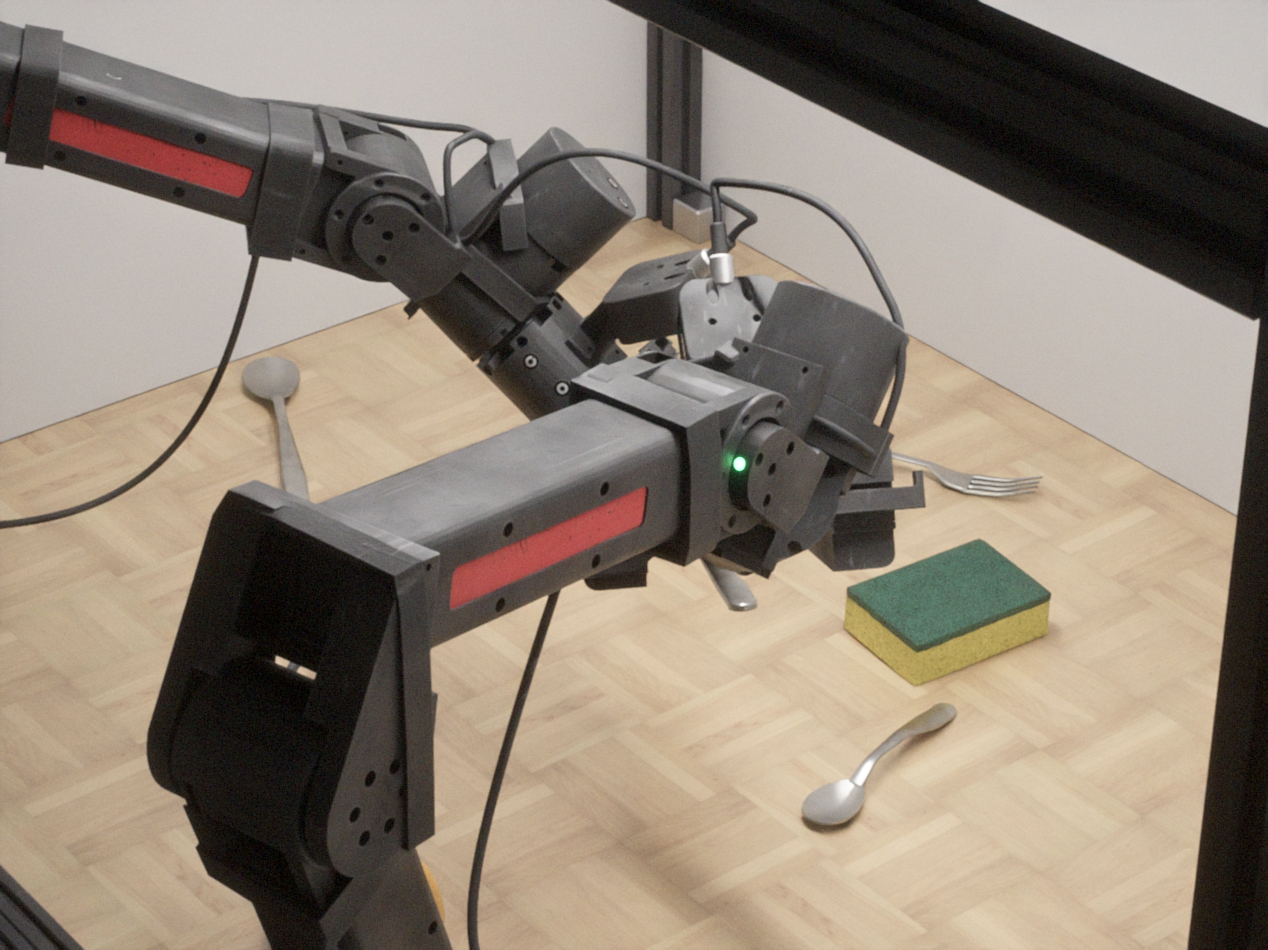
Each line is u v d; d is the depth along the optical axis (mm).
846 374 1334
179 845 1708
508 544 1155
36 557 1955
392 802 1113
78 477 2037
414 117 2180
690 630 1886
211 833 1134
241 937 1641
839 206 2217
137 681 1840
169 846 1707
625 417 1244
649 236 2332
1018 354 2114
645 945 1635
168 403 2120
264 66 2083
